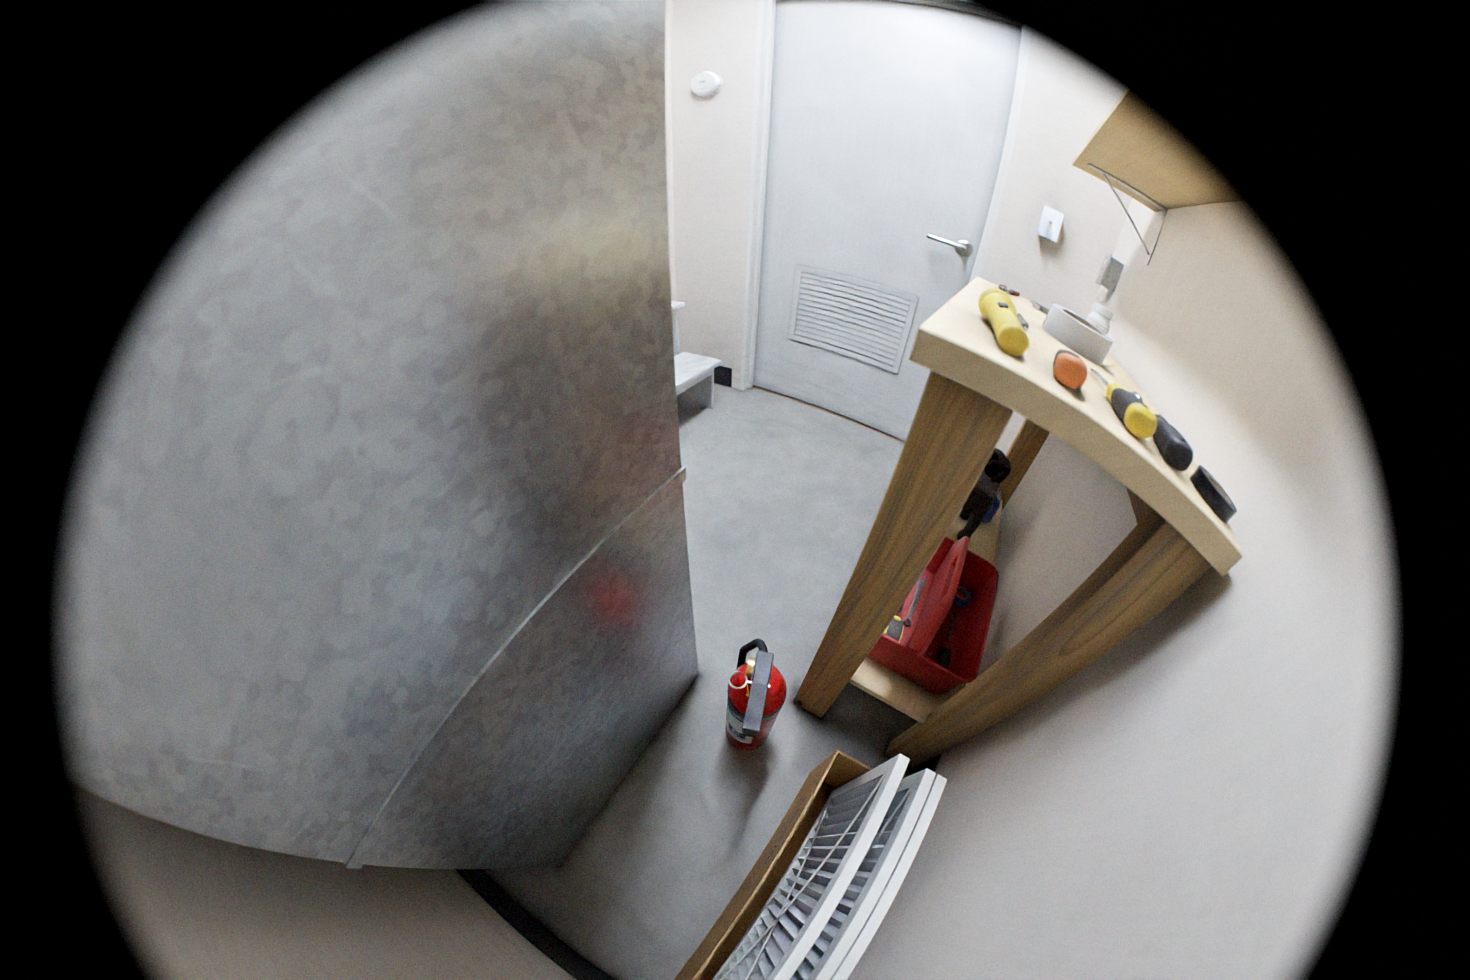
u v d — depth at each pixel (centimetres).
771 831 85.4
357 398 13.4
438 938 40.7
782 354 159.3
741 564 122.6
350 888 33.4
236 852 17.5
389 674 24.3
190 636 8.1
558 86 6.6
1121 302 43.8
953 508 38.1
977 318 30.9
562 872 78.4
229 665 11.1
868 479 146.2
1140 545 25.4
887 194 76.4
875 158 65.3
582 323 24.0
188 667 8.2
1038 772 42.9
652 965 68.7
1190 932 9.1
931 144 51.0
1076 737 38.0
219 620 10.0
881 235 92.0
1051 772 39.9
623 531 44.6
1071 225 46.3
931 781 53.1
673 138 76.8
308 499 13.5
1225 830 10.8
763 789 90.3
